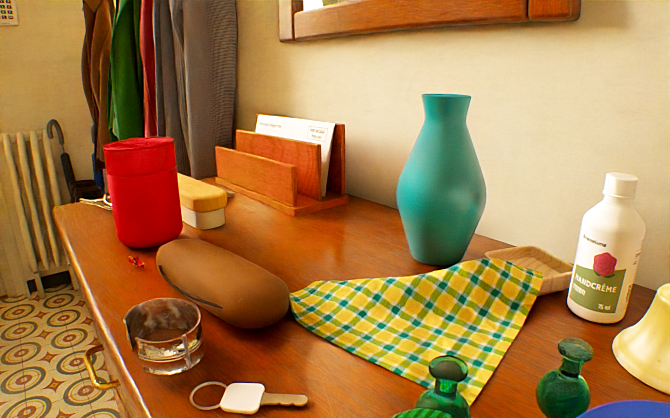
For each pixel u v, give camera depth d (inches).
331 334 12.37
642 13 13.09
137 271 16.45
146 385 10.04
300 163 24.68
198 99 33.81
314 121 25.64
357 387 10.18
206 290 12.62
